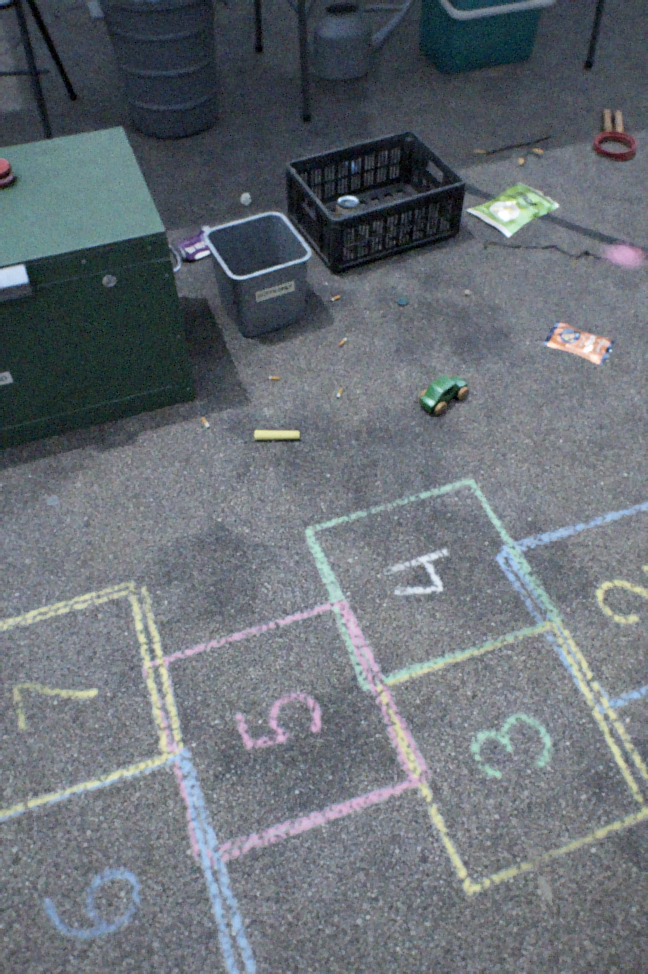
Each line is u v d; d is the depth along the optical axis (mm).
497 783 1349
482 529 1661
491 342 2001
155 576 1592
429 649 1498
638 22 3084
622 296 2108
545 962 1192
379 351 1981
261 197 2378
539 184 2421
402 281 2144
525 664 1480
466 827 1307
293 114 2666
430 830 1304
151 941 1208
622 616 1540
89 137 1714
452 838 1297
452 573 1597
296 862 1275
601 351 1971
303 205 2168
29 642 1505
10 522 1670
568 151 2532
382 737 1397
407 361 1960
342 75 2787
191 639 1509
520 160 2488
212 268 2176
